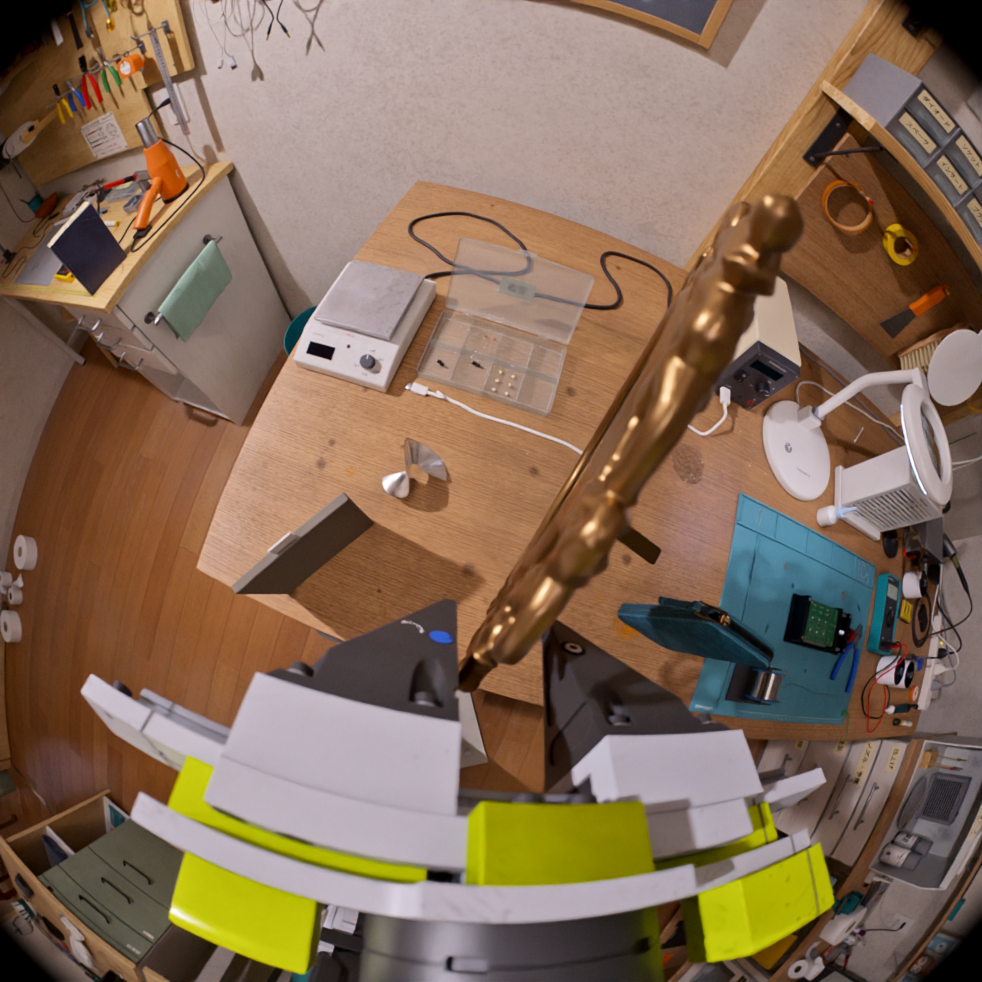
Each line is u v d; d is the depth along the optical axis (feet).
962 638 2.207
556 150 1.584
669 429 0.174
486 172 1.855
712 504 1.627
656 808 0.201
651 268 1.883
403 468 1.510
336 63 1.138
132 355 2.391
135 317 1.866
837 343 1.905
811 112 0.670
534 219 1.876
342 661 0.279
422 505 1.489
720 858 0.181
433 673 0.307
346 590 1.394
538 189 1.887
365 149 1.797
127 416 3.721
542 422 1.610
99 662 3.046
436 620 0.391
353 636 1.362
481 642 0.376
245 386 3.696
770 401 1.805
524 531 1.511
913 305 1.064
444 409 1.576
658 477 1.620
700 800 0.206
